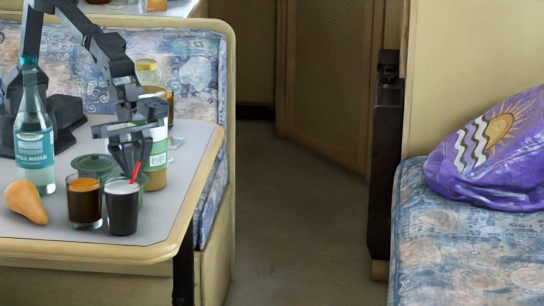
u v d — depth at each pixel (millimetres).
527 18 3085
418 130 3237
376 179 3339
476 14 3099
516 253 2632
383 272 3455
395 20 3891
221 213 3178
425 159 3058
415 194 2952
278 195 4066
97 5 3356
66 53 3158
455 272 2558
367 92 4066
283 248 3679
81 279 3006
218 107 3166
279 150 4466
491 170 2804
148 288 2989
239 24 4619
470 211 2834
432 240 2693
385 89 3410
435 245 2672
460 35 3125
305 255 3633
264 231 3794
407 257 2645
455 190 2851
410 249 2678
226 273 3355
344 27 4123
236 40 4645
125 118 2163
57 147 2582
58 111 2674
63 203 2324
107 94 3183
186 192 2377
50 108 2608
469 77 3163
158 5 3284
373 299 3372
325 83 4282
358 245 3700
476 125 3085
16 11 3262
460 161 2968
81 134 2686
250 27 4618
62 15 2294
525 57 3123
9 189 2250
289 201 4018
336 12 4144
